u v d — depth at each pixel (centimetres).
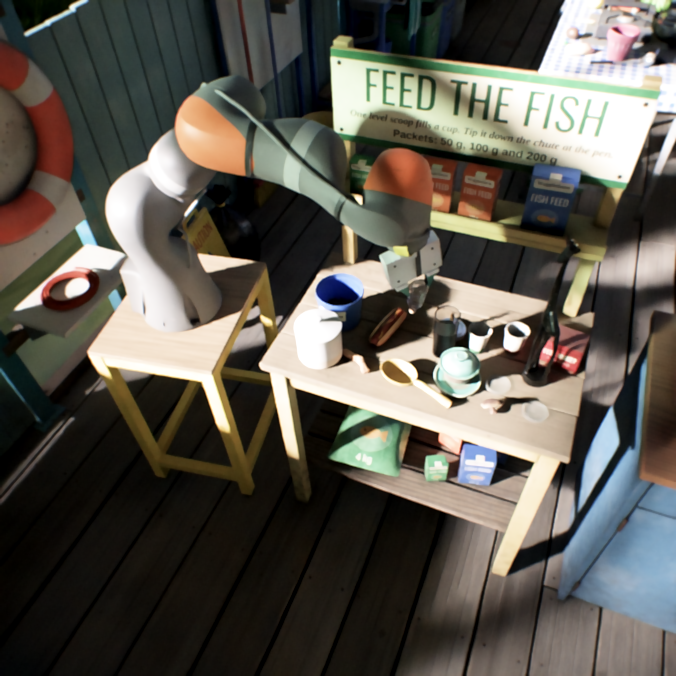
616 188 126.7
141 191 138.0
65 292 209.8
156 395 242.5
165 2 239.8
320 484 212.3
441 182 135.2
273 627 179.3
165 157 122.9
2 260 193.4
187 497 210.2
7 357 207.2
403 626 178.5
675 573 145.9
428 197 104.4
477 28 510.2
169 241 150.3
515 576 187.6
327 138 105.7
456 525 200.0
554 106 119.4
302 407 236.0
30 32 187.4
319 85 398.7
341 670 170.8
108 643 177.6
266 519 203.4
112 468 219.3
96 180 230.0
